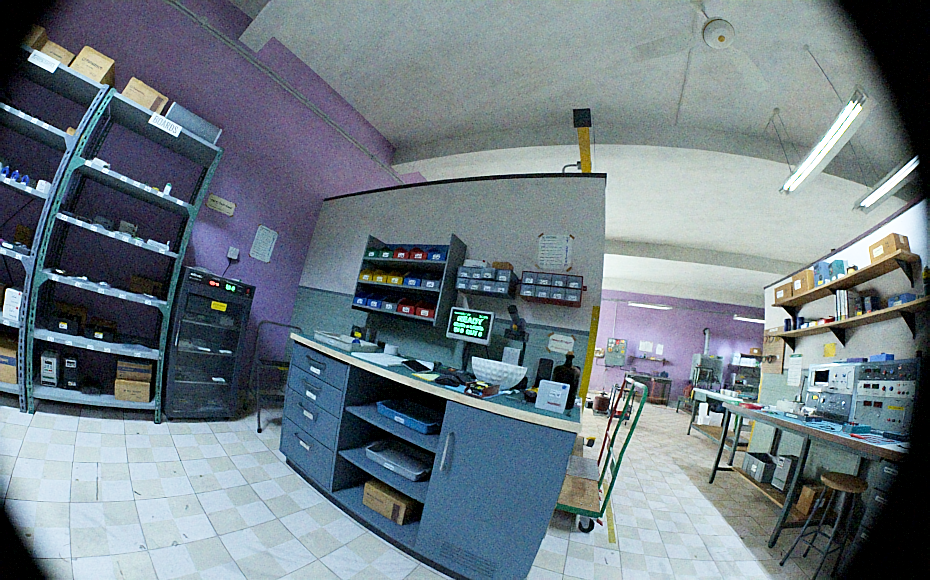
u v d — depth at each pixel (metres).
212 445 1.209
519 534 0.702
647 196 3.130
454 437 0.897
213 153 1.365
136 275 1.234
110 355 1.056
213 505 0.774
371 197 2.311
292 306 2.509
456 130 2.967
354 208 2.389
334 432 1.181
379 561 0.827
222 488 0.911
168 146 1.239
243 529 0.732
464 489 0.831
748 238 2.915
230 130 1.680
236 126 1.716
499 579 0.671
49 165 0.518
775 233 2.440
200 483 0.859
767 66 0.799
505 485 0.774
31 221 0.479
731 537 0.750
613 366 7.245
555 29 1.447
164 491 0.672
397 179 3.625
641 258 4.482
